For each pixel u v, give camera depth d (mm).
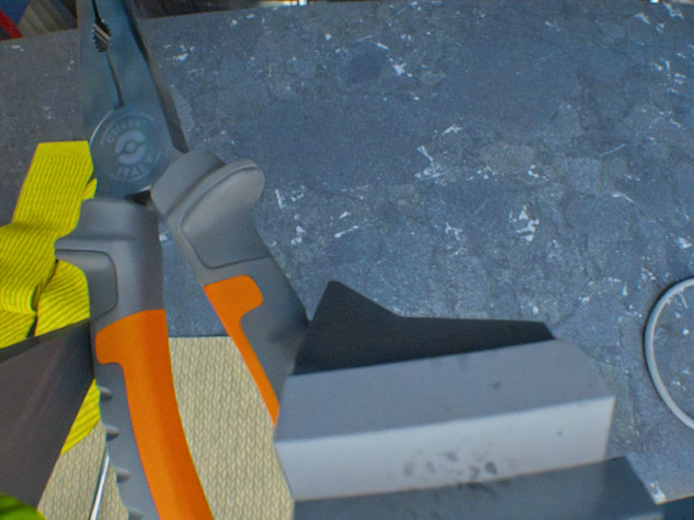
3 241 353
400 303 336
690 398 295
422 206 368
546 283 336
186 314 341
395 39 446
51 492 290
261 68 439
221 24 470
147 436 101
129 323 104
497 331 60
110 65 117
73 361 102
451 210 365
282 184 383
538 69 422
